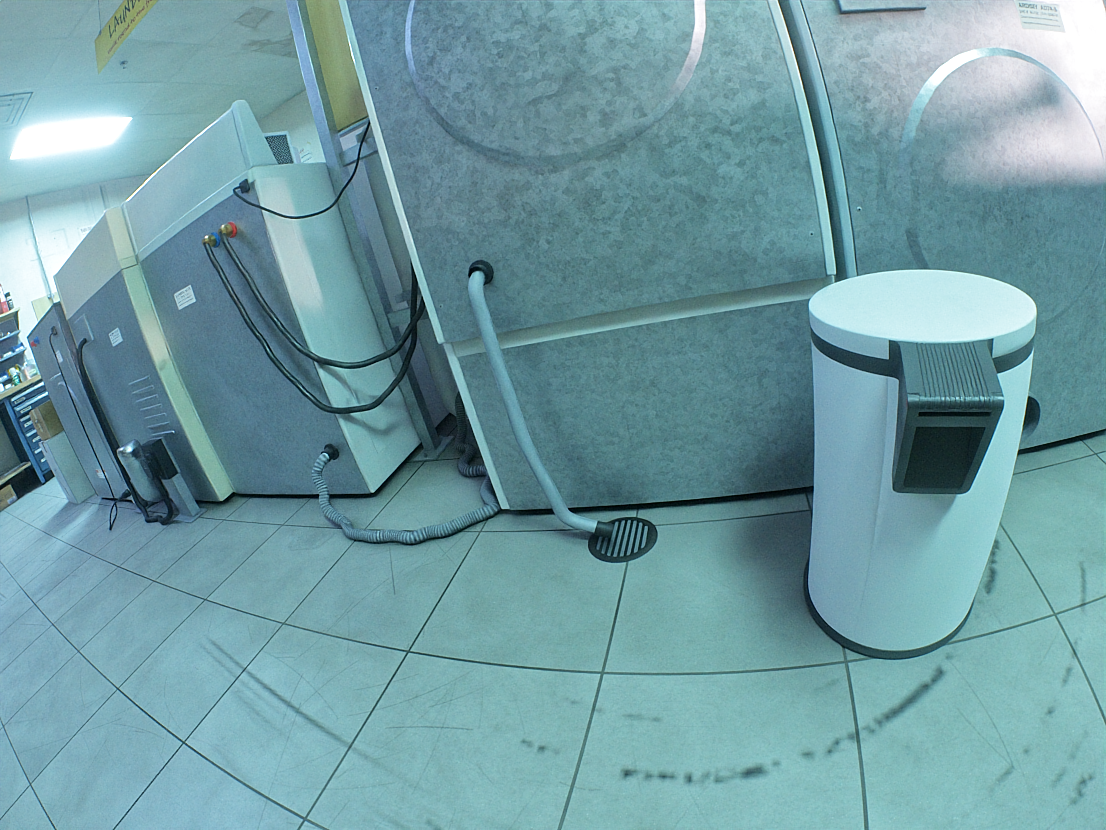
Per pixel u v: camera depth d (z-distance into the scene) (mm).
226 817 417
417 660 693
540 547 904
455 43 637
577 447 902
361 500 1271
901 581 413
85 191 3753
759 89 560
